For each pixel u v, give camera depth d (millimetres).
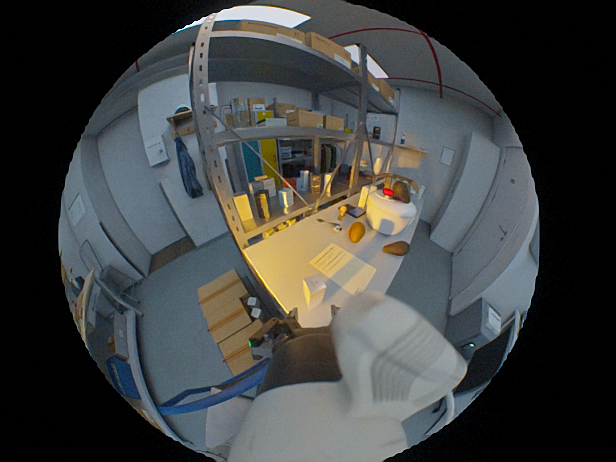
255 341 100
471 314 468
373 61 669
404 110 1384
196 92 157
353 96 697
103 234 566
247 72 339
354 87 530
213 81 307
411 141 1649
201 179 1356
